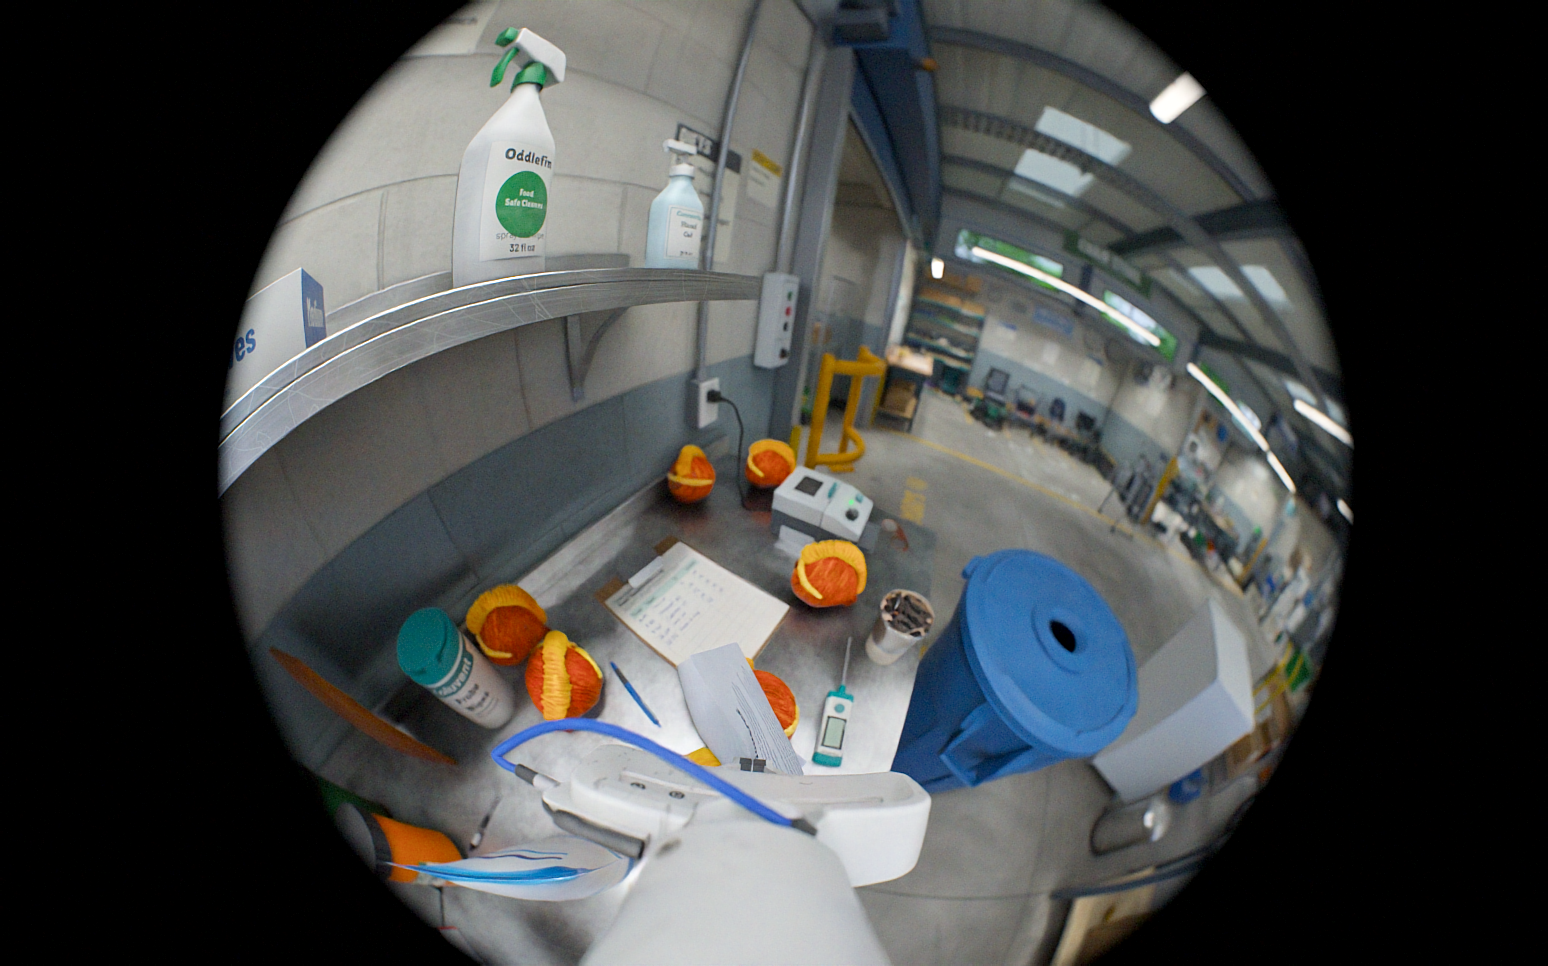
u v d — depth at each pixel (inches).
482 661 10.56
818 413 77.26
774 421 51.39
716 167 19.36
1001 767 16.85
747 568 25.73
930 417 180.64
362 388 5.20
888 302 116.02
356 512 5.77
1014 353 198.10
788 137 24.23
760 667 18.70
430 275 6.54
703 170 18.49
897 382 165.11
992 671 20.50
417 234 4.80
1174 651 26.25
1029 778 30.41
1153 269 82.11
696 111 13.89
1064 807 22.48
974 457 142.11
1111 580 75.70
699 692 12.28
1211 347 79.59
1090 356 165.45
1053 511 110.71
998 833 22.96
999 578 29.89
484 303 4.65
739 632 20.49
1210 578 73.42
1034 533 95.33
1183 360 113.41
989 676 20.12
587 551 23.33
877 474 113.45
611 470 24.42
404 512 8.84
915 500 102.76
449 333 4.10
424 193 3.79
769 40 11.82
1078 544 92.46
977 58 27.98
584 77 5.88
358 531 5.89
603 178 12.35
